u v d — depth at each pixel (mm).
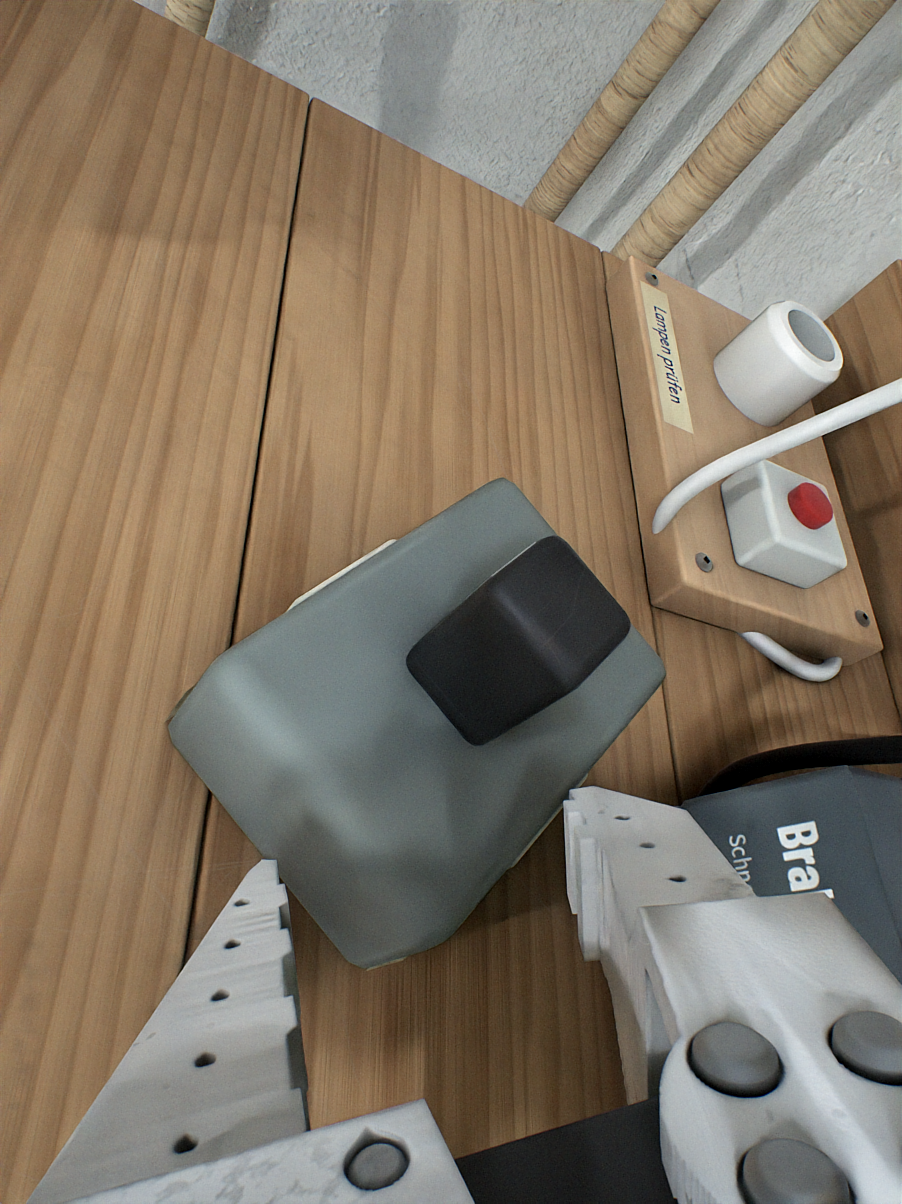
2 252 247
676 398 358
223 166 313
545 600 164
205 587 232
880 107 506
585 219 823
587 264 414
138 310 263
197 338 270
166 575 227
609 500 338
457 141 822
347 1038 198
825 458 402
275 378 279
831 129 539
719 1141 52
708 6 585
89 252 264
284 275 308
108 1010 176
